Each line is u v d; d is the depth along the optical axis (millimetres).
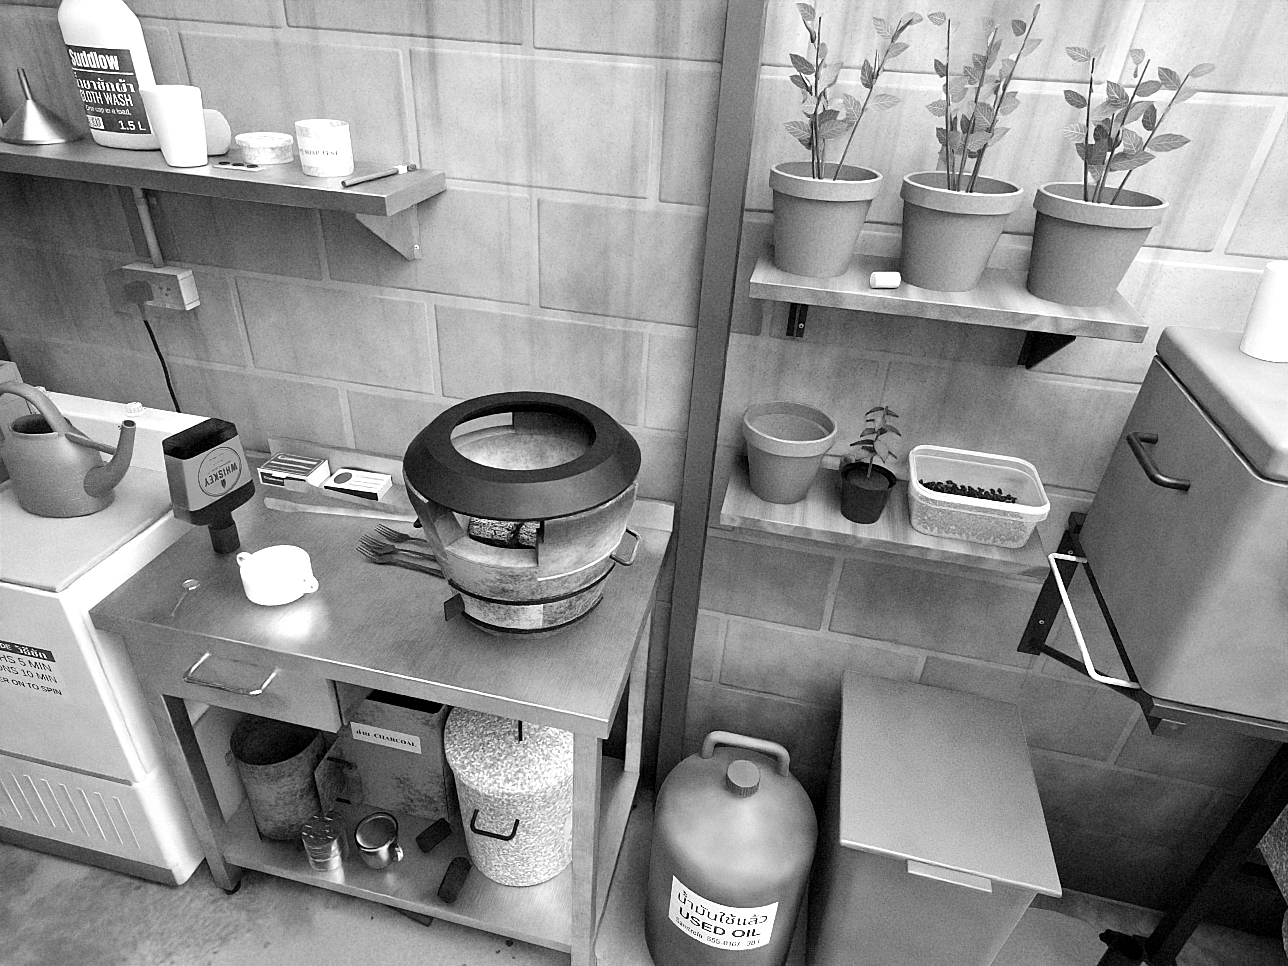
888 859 1247
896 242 1214
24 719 1501
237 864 1662
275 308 1527
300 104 1317
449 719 1556
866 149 1160
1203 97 1044
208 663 1310
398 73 1257
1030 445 1327
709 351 1307
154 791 1569
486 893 1606
